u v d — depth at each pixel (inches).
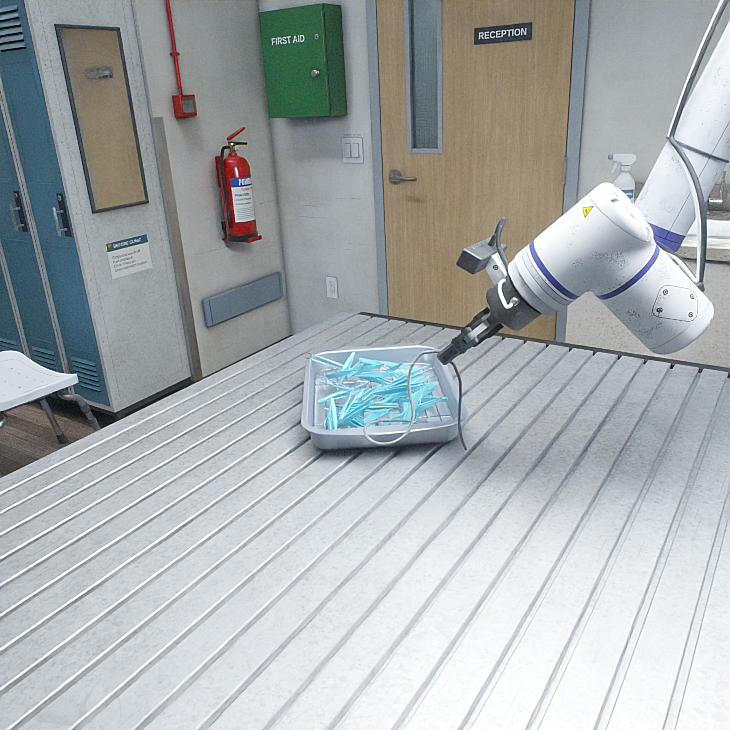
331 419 45.24
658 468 39.63
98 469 42.90
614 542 33.52
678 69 92.56
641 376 51.99
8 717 25.65
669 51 92.42
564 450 42.13
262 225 136.76
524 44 102.05
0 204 111.82
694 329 33.95
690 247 76.34
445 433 43.06
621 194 33.88
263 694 26.03
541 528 34.86
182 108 112.39
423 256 124.40
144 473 42.16
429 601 30.67
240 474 41.43
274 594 31.25
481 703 25.70
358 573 32.32
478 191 114.15
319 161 130.43
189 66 114.70
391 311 132.67
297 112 122.32
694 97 35.89
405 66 113.57
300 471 41.92
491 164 111.29
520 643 27.75
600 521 35.16
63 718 25.48
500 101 106.95
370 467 41.42
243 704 25.65
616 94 97.85
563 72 100.37
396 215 124.58
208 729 24.71
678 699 25.42
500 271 37.10
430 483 39.39
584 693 25.33
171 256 119.19
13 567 34.09
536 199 109.15
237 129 126.53
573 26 97.59
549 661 26.81
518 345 59.70
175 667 27.51
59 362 118.74
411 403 40.84
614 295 34.16
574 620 28.79
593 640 27.70
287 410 49.97
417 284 127.21
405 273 127.84
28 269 113.92
